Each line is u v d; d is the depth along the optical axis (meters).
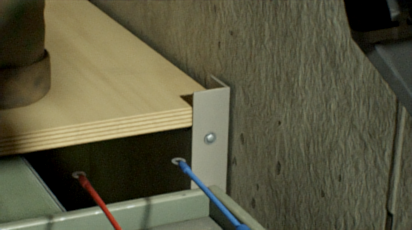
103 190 1.325
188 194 0.885
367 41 0.389
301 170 0.874
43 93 0.955
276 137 0.904
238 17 0.933
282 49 0.872
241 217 0.850
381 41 0.422
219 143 0.976
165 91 0.988
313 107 0.841
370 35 0.387
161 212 0.879
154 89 0.992
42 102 0.956
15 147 0.894
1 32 0.911
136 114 0.935
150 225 0.879
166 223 0.885
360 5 0.401
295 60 0.856
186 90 0.991
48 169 1.529
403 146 0.739
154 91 0.987
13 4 0.906
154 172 1.163
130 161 1.225
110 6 1.210
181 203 0.884
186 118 0.955
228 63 0.964
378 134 0.765
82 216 0.848
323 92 0.824
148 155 1.172
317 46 0.822
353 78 0.783
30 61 0.939
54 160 1.495
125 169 1.243
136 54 1.080
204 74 1.013
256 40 0.910
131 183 1.232
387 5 0.375
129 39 1.123
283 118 0.888
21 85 0.934
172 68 1.045
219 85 0.971
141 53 1.083
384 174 0.765
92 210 0.853
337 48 0.797
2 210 1.317
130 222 0.869
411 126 0.727
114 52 1.084
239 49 0.940
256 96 0.925
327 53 0.811
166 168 1.131
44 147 0.905
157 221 0.880
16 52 0.926
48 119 0.920
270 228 0.938
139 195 1.215
